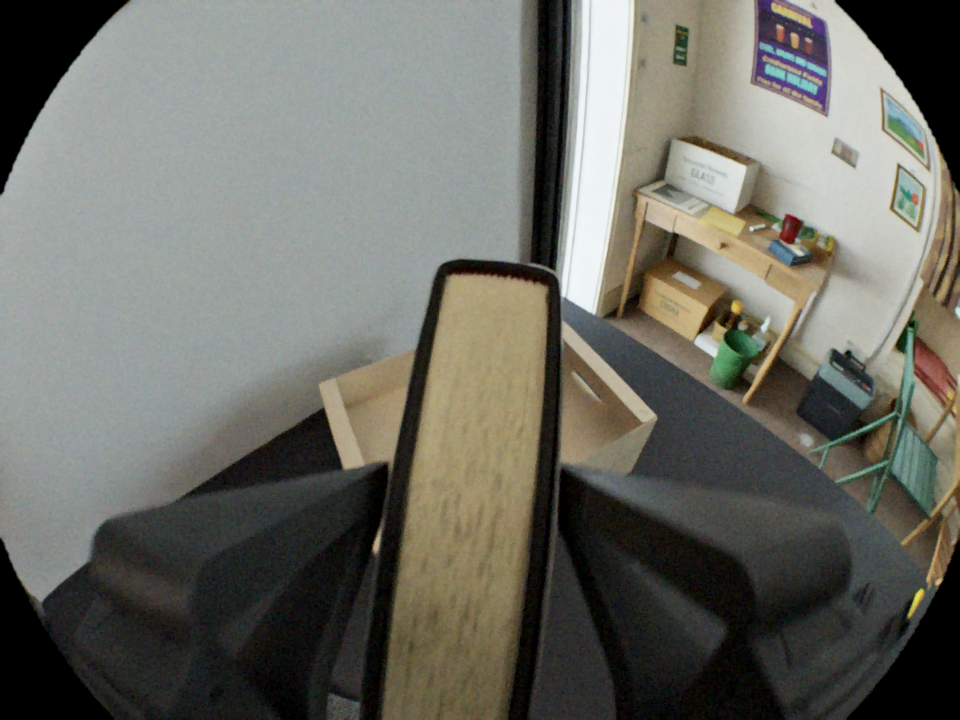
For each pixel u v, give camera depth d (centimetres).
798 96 112.9
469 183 60.6
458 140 54.5
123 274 32.8
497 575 8.4
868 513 44.4
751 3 96.3
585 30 120.6
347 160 45.5
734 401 170.6
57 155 18.2
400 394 58.1
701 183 157.6
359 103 41.8
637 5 101.1
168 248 35.7
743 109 141.1
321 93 38.0
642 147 155.1
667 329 206.7
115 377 37.1
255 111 34.2
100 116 20.7
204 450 52.5
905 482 80.4
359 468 9.3
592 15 114.7
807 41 87.1
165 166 30.5
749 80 128.8
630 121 137.1
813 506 48.0
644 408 46.9
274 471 57.0
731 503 5.3
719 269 200.5
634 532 5.9
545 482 9.0
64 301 27.7
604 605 6.8
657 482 7.3
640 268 217.4
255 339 50.3
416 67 43.2
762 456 55.6
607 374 51.0
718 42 127.7
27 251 20.2
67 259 26.0
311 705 5.0
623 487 7.2
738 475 53.8
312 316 55.0
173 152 30.3
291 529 5.3
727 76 136.7
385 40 38.3
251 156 37.1
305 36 32.1
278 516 5.2
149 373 40.8
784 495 50.2
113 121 22.6
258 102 33.8
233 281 43.9
